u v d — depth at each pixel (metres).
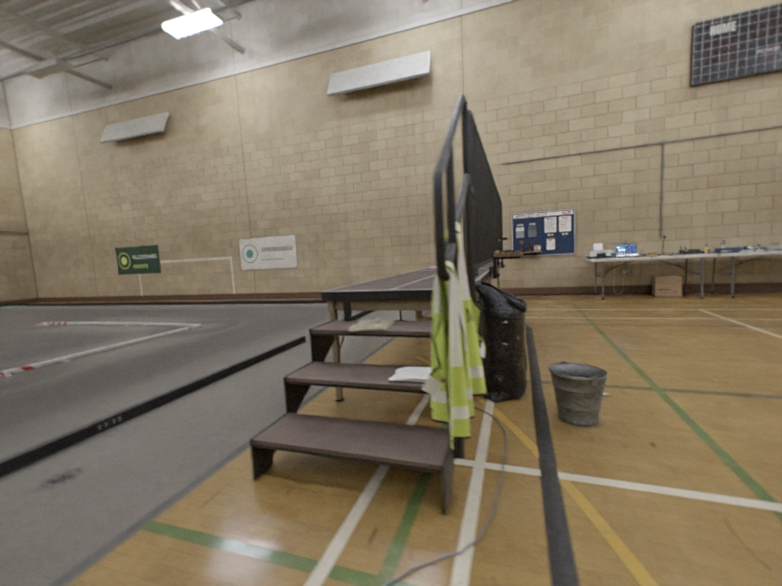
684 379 2.727
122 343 4.909
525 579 1.159
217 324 6.280
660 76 6.803
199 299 10.911
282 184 9.603
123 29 10.065
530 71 7.468
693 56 6.489
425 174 8.374
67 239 12.487
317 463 1.865
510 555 1.250
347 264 9.252
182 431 2.303
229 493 1.666
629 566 1.189
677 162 6.857
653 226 7.082
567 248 7.583
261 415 2.470
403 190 8.578
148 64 10.572
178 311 8.374
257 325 5.962
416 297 2.320
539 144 7.556
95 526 1.504
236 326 5.978
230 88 9.788
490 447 1.926
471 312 1.622
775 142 6.400
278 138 9.491
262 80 9.455
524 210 7.783
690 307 5.531
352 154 8.889
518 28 7.456
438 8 7.902
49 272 12.969
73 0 8.944
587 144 7.284
